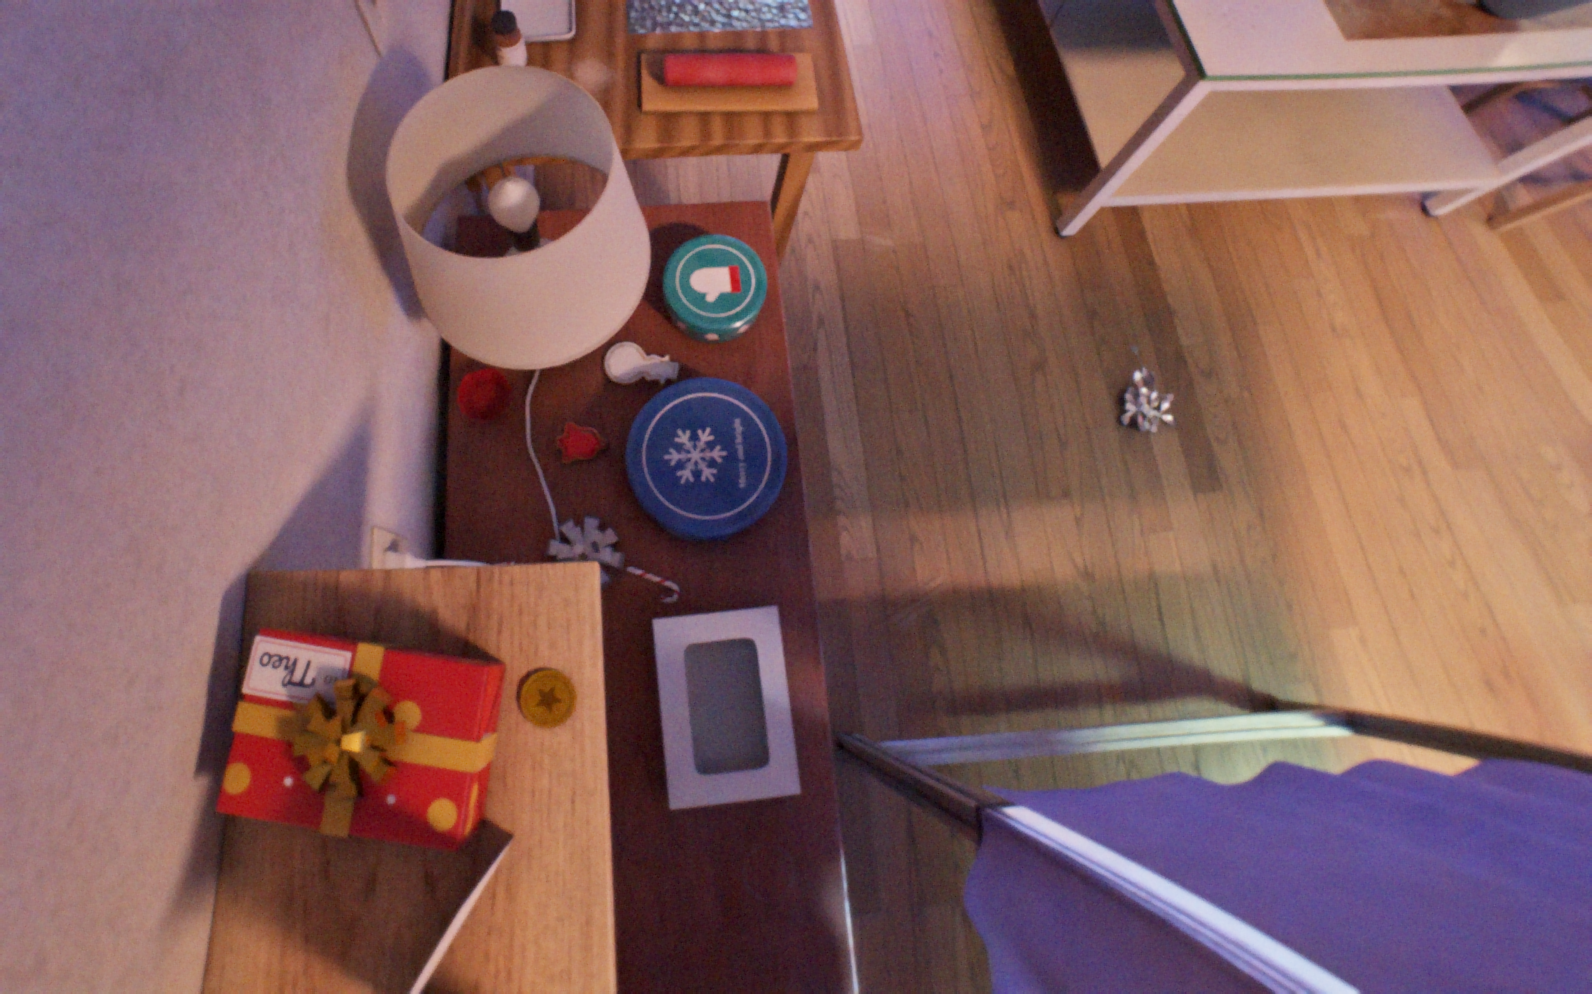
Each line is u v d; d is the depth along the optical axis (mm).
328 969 429
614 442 1035
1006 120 2295
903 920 1499
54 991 329
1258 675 1689
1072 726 1649
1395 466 1889
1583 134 1823
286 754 423
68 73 368
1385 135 2030
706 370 1076
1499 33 1531
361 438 770
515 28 1189
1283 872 553
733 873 835
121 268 407
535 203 779
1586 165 2283
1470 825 645
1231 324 2044
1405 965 427
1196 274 2103
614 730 896
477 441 1032
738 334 1082
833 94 1261
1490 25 1540
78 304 370
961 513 1840
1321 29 1526
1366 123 2045
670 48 1292
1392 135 2031
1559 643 1727
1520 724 1658
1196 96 1548
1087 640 1722
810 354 1996
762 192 2179
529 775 474
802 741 893
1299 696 1671
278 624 506
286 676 440
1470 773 855
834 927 814
